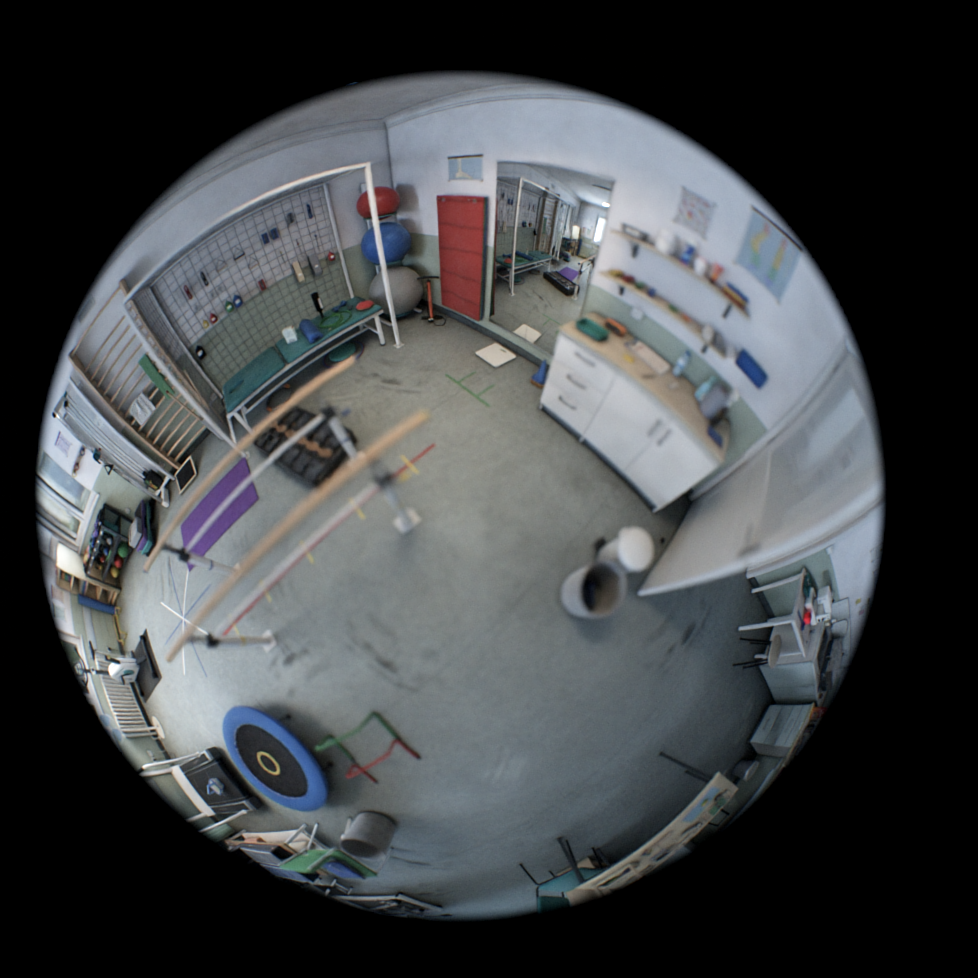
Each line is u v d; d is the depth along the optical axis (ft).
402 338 8.796
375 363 8.242
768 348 1.999
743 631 4.294
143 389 3.727
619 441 5.587
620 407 4.957
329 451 6.309
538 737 4.026
